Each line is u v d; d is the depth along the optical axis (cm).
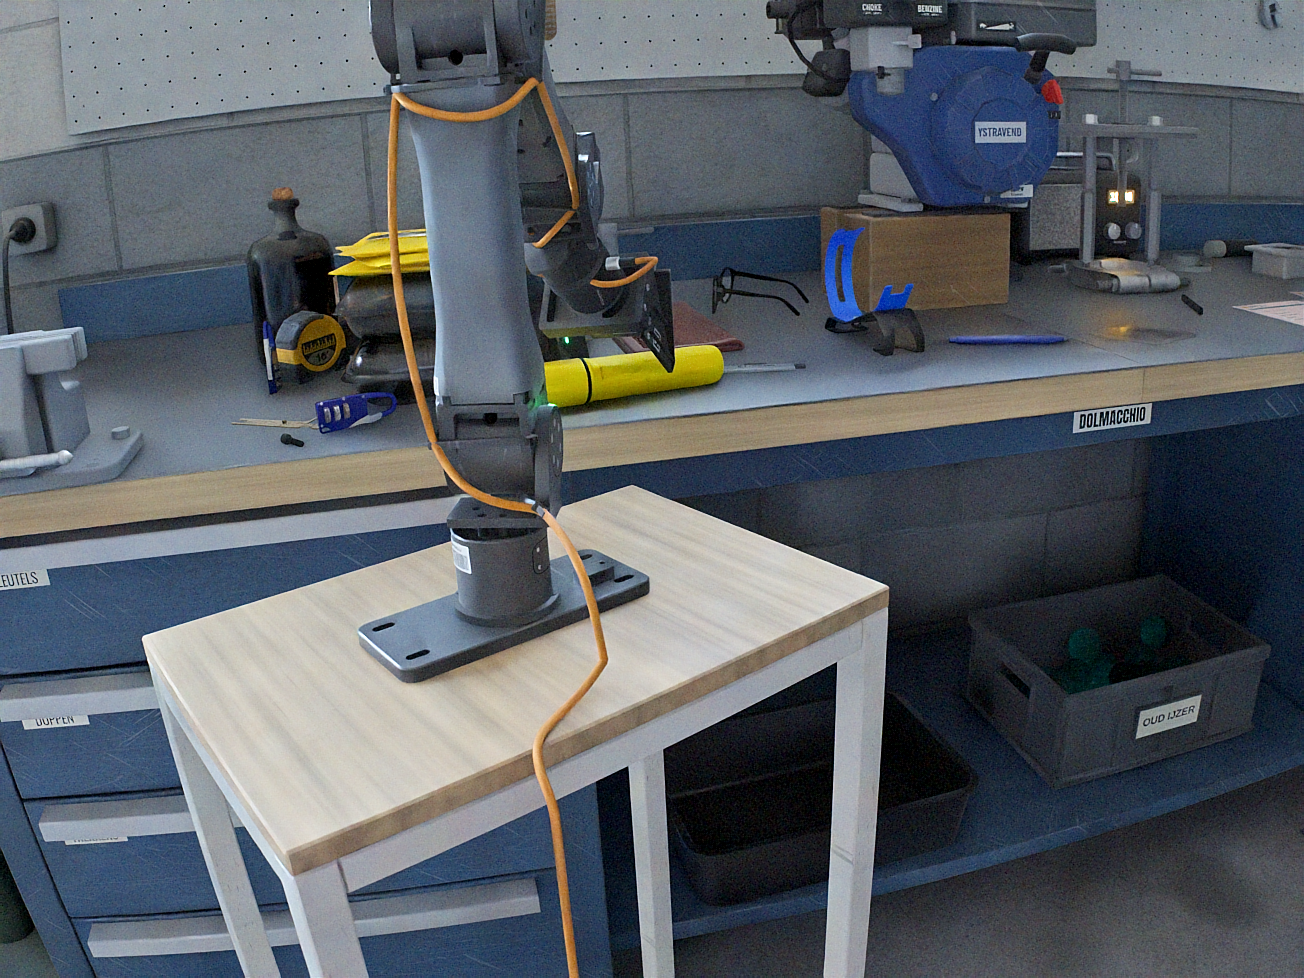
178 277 152.4
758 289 159.3
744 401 101.4
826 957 82.2
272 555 98.3
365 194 157.2
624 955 150.2
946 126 125.6
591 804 114.7
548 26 151.5
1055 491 200.6
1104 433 115.6
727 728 155.3
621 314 96.7
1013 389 105.4
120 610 96.4
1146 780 149.1
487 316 62.3
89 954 107.1
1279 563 171.6
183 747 69.4
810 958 147.2
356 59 148.8
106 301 150.8
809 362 114.8
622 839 146.8
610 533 82.5
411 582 75.5
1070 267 158.9
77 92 140.6
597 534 82.4
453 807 52.5
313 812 50.0
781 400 101.2
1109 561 209.0
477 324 62.5
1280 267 157.7
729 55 160.4
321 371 119.3
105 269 151.4
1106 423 115.2
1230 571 185.5
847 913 78.7
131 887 105.6
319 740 56.2
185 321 154.6
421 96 57.5
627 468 104.3
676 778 154.7
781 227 170.7
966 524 198.1
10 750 97.9
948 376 106.8
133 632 97.4
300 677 62.9
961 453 112.1
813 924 154.1
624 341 124.3
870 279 136.6
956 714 171.9
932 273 138.2
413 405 106.2
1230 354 111.6
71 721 98.5
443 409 64.2
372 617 70.4
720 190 168.9
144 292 151.8
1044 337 118.4
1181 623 171.7
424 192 60.4
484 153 58.8
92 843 103.0
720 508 185.8
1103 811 143.5
